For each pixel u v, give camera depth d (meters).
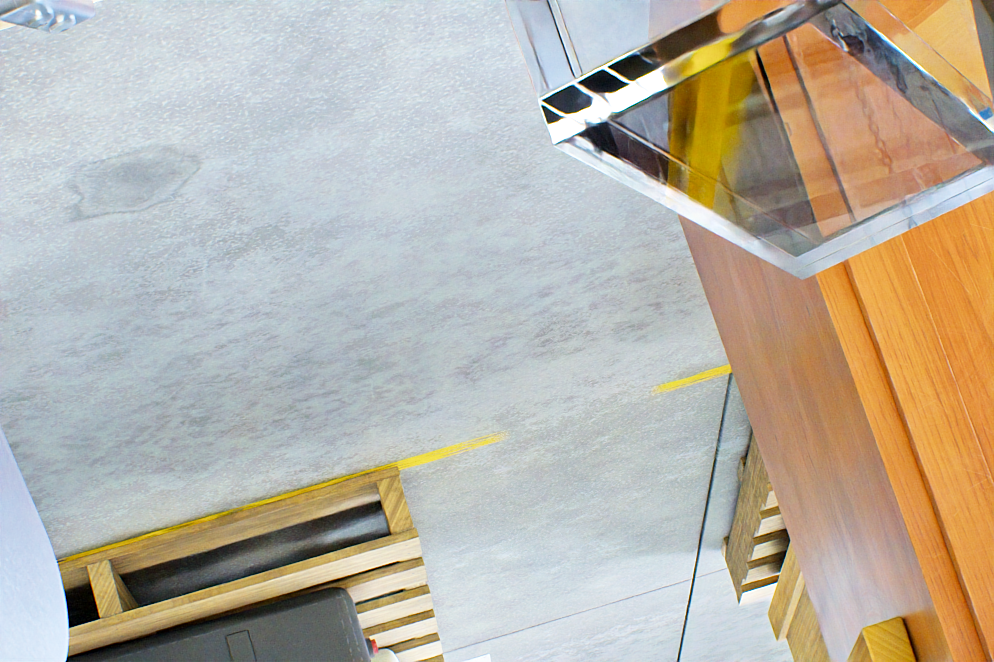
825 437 2.362
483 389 3.980
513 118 3.090
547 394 4.093
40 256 3.054
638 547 5.159
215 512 4.155
